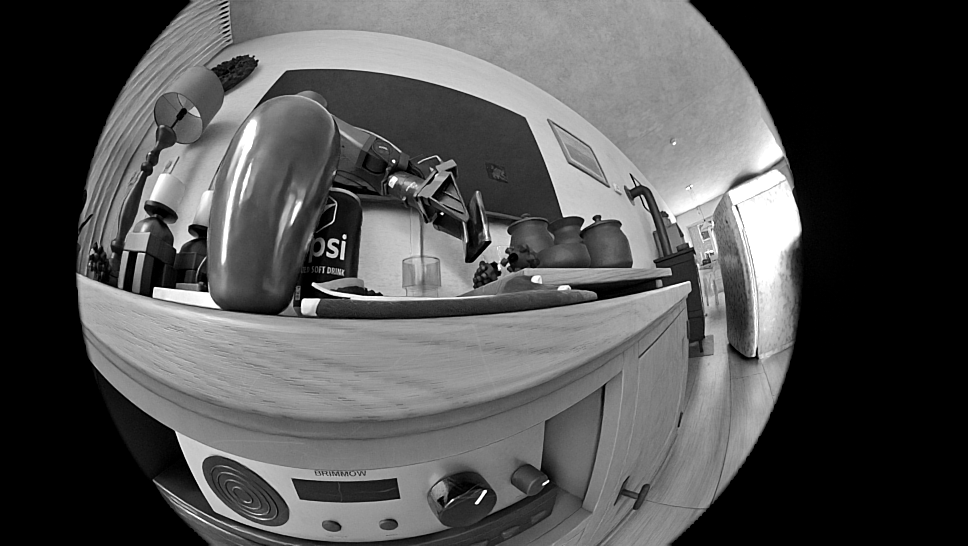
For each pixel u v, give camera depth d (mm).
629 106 1307
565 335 76
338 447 55
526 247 254
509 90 1129
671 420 184
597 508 78
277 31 599
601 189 1176
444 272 583
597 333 85
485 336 64
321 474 73
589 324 84
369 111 574
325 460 51
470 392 57
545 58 1104
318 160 115
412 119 624
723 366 328
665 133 1419
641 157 2026
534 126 1052
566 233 562
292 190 100
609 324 91
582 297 125
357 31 853
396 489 84
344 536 53
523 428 81
